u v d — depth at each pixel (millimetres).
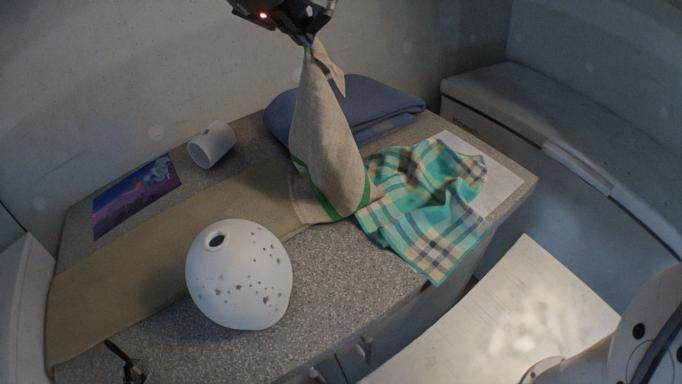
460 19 932
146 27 429
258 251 255
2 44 199
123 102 485
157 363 267
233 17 535
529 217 856
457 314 351
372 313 324
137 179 544
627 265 547
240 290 235
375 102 585
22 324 229
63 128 407
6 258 293
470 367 295
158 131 578
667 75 553
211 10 496
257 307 246
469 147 550
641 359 65
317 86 355
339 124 379
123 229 435
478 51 1106
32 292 299
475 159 513
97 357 254
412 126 613
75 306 299
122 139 526
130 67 455
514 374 276
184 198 488
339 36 722
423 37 890
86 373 231
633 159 583
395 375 300
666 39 487
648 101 684
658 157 588
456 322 343
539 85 930
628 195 501
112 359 258
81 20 321
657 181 507
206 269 232
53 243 491
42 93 333
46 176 417
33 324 261
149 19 423
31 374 188
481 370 289
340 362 520
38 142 371
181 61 524
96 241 413
